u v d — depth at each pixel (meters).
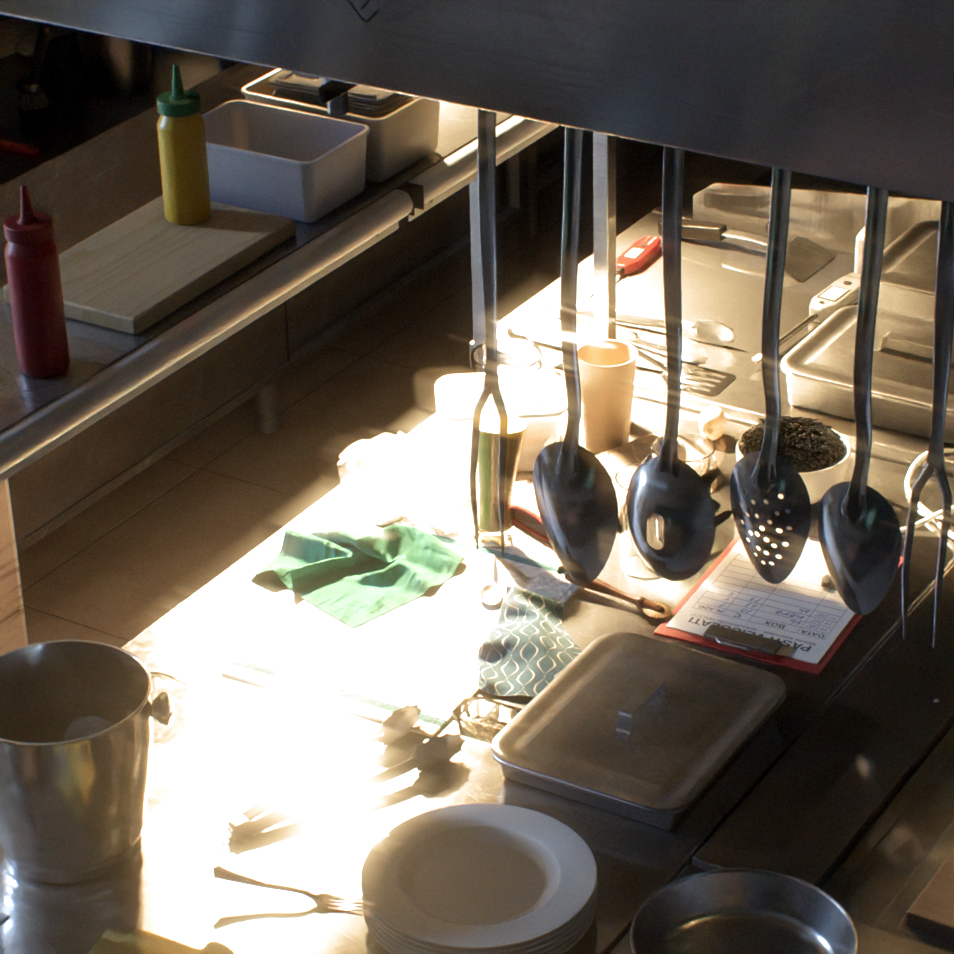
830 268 4.426
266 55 1.770
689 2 1.581
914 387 3.887
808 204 4.481
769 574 1.810
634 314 4.233
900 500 3.774
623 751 3.169
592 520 1.861
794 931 2.932
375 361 6.211
